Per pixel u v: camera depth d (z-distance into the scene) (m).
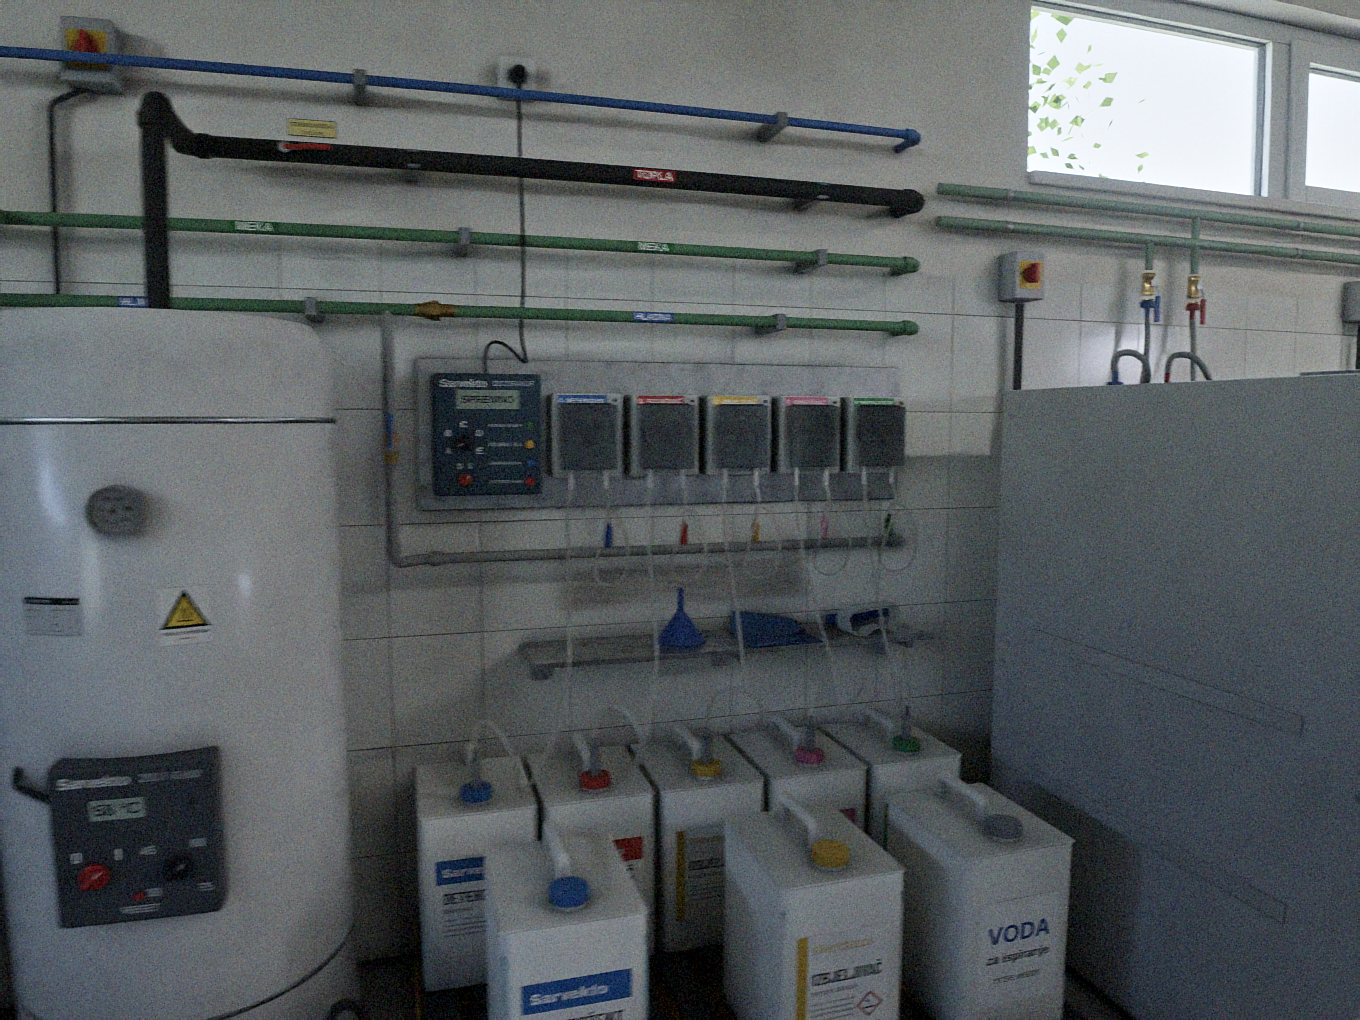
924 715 2.416
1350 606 1.366
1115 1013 1.854
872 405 2.173
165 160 1.474
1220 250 2.497
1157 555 1.734
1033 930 1.618
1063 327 2.433
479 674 2.065
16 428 1.248
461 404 1.917
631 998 1.403
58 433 1.241
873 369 2.267
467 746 1.976
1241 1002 1.560
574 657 1.954
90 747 1.285
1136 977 1.798
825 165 2.195
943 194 2.239
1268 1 2.554
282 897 1.439
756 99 2.130
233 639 1.355
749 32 2.110
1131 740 1.807
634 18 2.031
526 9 1.962
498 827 1.768
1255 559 1.526
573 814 1.809
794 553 2.263
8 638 1.292
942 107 2.271
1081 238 2.362
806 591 2.282
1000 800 1.809
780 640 2.082
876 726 2.262
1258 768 1.527
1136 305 2.496
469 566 2.037
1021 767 2.143
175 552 1.297
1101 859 1.892
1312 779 1.430
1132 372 2.512
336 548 1.585
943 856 1.636
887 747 2.114
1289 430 1.458
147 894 1.289
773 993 1.505
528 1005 1.356
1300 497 1.443
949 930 1.621
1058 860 1.620
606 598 2.135
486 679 2.071
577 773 1.956
